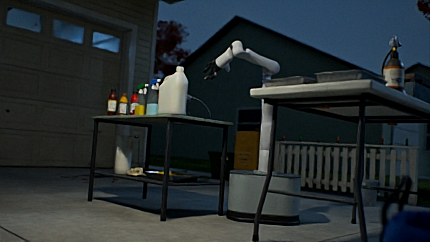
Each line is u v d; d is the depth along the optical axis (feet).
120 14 22.525
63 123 20.944
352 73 5.359
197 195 12.362
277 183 8.101
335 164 16.354
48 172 17.334
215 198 11.892
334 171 16.356
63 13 20.843
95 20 21.828
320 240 6.830
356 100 5.581
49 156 20.427
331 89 5.464
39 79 20.054
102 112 22.559
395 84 6.429
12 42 19.145
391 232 3.110
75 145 21.422
